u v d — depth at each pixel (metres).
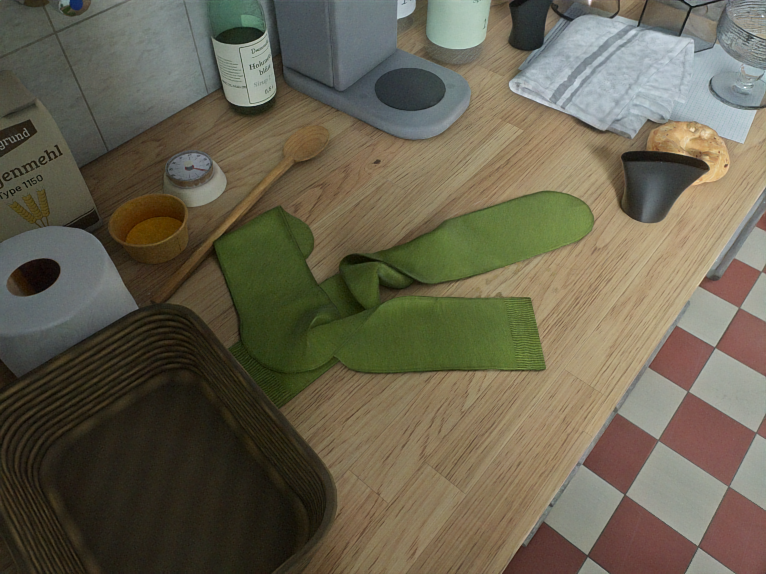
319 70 0.760
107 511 0.460
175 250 0.614
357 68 0.764
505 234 0.641
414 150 0.728
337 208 0.667
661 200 0.639
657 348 0.624
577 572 1.289
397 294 0.596
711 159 0.685
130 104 0.711
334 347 0.539
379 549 0.451
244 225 0.633
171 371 0.528
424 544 0.453
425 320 0.573
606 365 0.548
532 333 0.565
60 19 0.601
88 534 0.449
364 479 0.483
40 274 0.518
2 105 0.514
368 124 0.758
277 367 0.539
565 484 0.818
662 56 0.798
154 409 0.511
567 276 0.611
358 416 0.516
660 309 0.587
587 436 0.506
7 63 0.584
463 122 0.761
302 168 0.707
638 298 0.594
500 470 0.488
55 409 0.475
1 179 0.537
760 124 0.763
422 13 0.923
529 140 0.741
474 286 0.602
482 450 0.498
